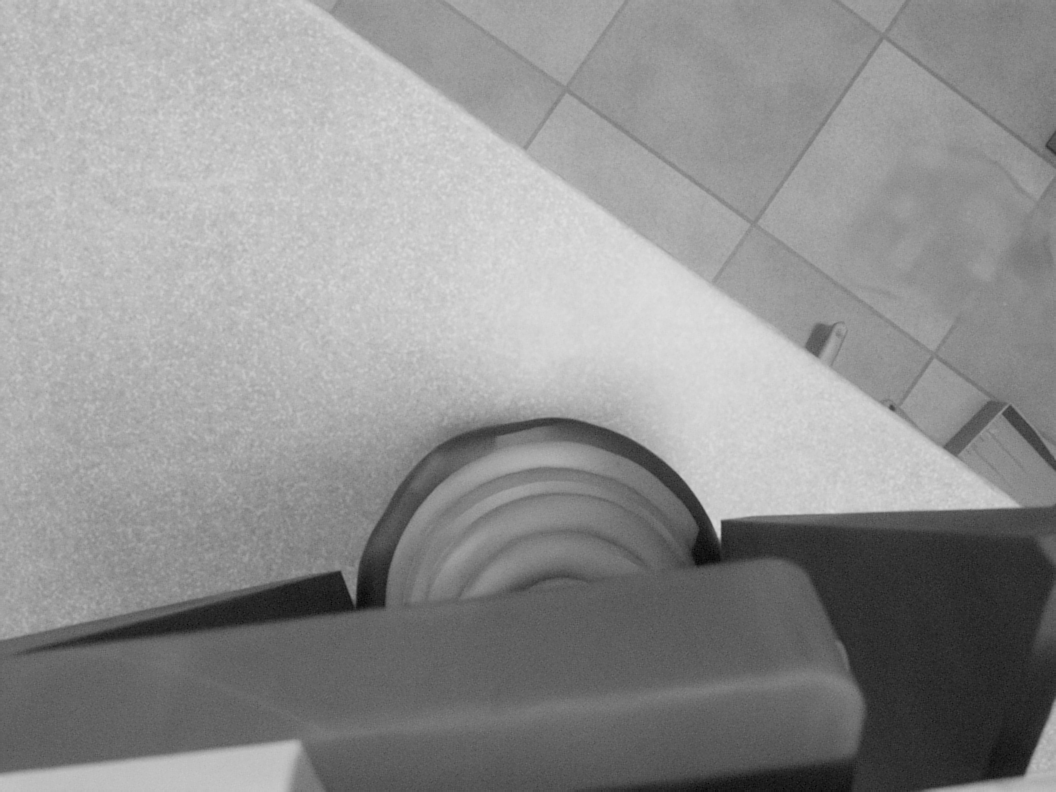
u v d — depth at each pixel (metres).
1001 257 1.099
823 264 1.092
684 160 1.078
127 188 0.171
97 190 0.171
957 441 1.090
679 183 1.079
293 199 0.172
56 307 0.172
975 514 0.070
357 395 0.175
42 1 0.168
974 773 0.056
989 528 0.054
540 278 0.175
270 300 0.173
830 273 1.093
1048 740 0.185
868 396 0.179
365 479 0.176
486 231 0.174
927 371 1.104
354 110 0.172
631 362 0.177
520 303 0.175
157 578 0.176
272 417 0.175
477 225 0.174
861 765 0.080
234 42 0.170
